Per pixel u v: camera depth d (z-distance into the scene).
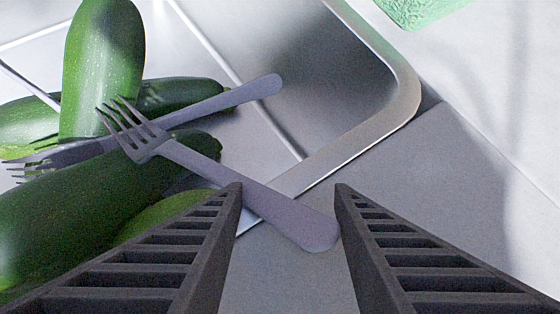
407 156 0.185
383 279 0.082
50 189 0.197
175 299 0.073
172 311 0.069
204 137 0.312
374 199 0.174
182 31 0.415
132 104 0.279
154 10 0.425
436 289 0.085
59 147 0.246
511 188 0.183
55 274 0.195
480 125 0.198
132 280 0.085
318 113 0.297
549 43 0.229
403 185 0.178
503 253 0.168
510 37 0.229
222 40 0.378
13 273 0.176
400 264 0.095
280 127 0.367
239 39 0.346
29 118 0.297
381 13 0.228
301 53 0.274
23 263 0.177
